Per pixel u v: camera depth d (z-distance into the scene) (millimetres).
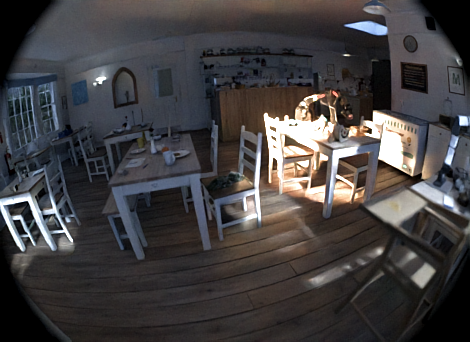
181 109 6231
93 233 2092
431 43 2009
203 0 2853
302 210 2342
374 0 1353
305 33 5873
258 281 1519
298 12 3723
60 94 4642
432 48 2034
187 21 4096
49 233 1695
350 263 1536
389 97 3490
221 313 1266
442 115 2108
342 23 4148
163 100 6020
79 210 2550
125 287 1445
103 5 2099
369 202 985
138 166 1751
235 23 4728
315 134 2218
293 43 6341
